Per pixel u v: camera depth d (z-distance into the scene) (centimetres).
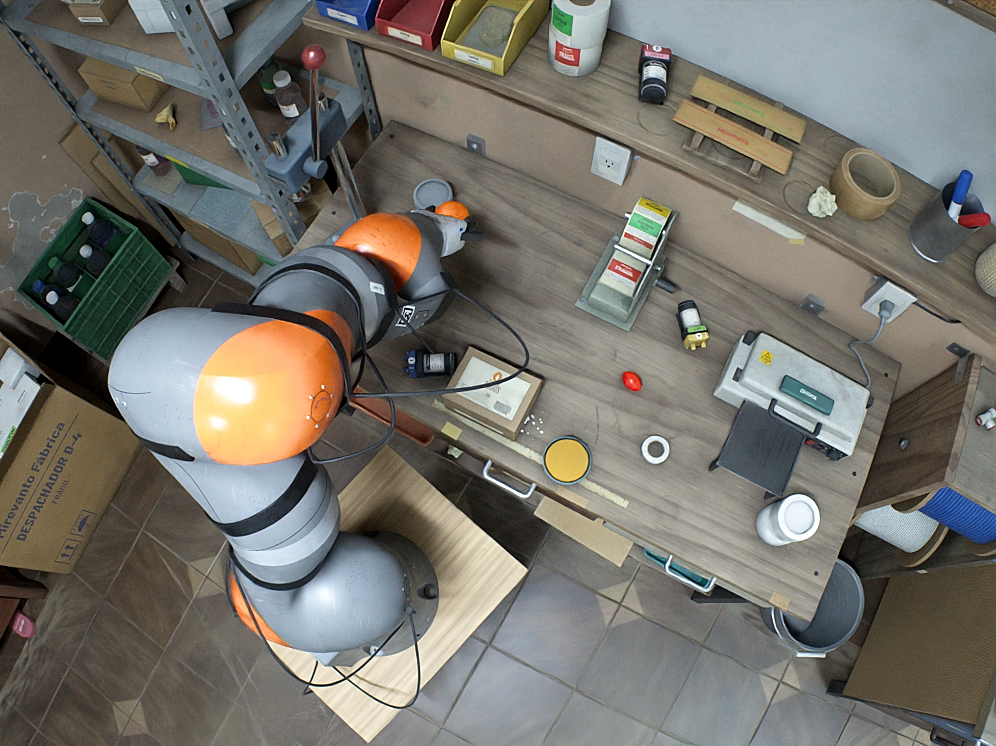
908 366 132.2
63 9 114.4
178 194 183.7
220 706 183.1
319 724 181.8
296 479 65.4
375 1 95.8
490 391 122.1
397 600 85.3
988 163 78.2
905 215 86.7
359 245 83.8
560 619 191.3
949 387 117.9
